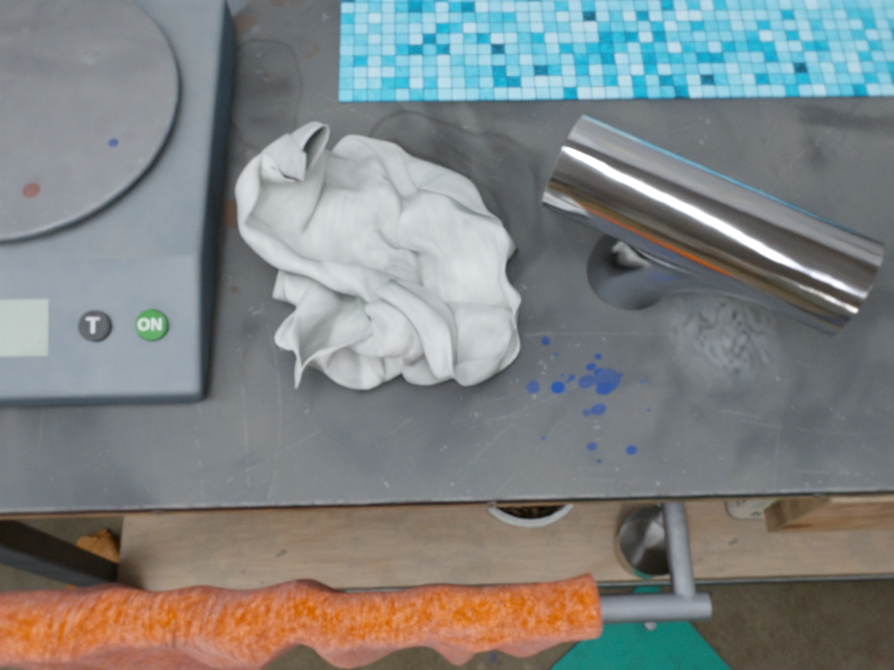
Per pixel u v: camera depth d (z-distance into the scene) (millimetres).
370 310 413
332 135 537
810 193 527
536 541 1018
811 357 484
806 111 552
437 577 999
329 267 445
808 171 534
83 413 463
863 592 1312
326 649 453
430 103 548
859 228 518
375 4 575
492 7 576
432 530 1020
